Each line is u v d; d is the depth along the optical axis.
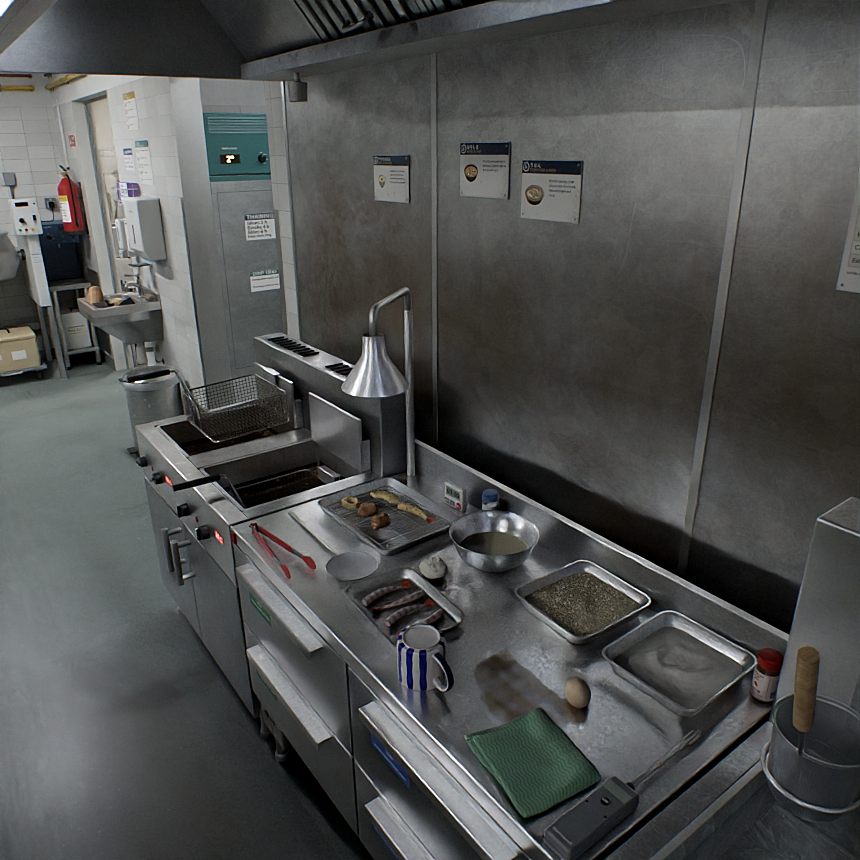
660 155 1.342
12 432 4.619
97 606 2.834
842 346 1.151
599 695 1.255
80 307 4.431
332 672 1.474
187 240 3.671
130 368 5.967
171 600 2.873
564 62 1.473
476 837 1.062
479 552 1.647
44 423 4.769
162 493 2.399
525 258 1.702
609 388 1.582
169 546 2.291
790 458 1.270
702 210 1.299
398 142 2.006
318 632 1.497
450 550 1.718
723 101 1.217
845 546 1.015
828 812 0.907
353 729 1.453
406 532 1.797
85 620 2.749
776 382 1.259
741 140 1.205
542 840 0.988
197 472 2.144
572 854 0.946
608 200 1.465
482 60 1.664
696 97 1.255
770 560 1.349
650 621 1.390
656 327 1.442
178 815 1.929
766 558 1.355
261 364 2.680
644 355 1.483
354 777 1.524
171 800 1.975
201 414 2.365
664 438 1.490
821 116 1.094
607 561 1.557
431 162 1.907
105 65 2.122
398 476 2.108
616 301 1.510
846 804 0.920
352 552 1.688
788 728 1.012
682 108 1.283
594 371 1.606
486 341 1.893
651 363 1.473
